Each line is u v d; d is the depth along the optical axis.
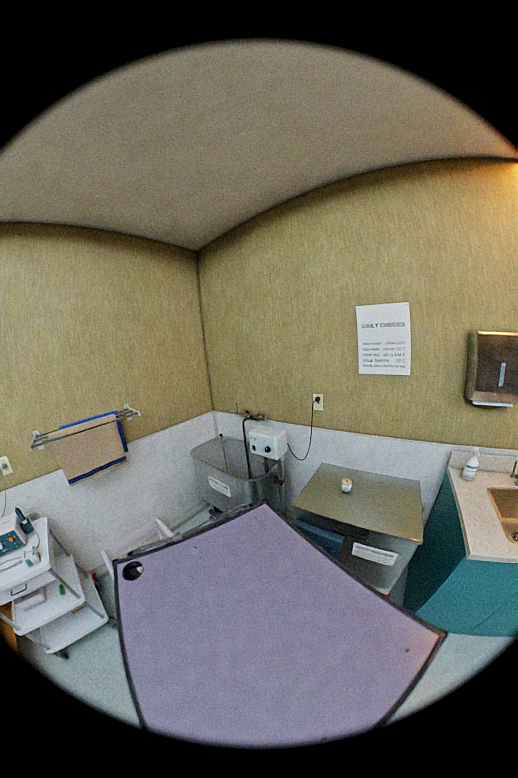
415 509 0.658
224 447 1.847
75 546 0.877
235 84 0.229
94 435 0.958
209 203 0.991
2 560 0.330
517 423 0.552
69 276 0.852
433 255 0.667
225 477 1.281
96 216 0.789
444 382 0.798
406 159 0.504
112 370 1.192
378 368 1.006
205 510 1.871
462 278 0.613
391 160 0.546
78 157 0.343
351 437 1.191
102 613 0.595
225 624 0.263
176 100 0.258
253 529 0.543
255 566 0.414
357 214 0.820
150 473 1.445
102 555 0.951
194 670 0.159
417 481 0.823
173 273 1.490
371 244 0.840
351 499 0.824
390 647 0.159
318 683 0.129
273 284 1.275
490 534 0.362
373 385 1.048
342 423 1.219
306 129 0.455
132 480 1.314
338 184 0.804
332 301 1.074
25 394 0.730
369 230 0.818
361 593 0.295
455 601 0.373
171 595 0.321
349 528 0.692
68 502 0.903
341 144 0.519
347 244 0.917
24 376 0.720
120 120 0.265
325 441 1.314
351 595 0.297
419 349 0.848
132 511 1.291
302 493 0.926
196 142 0.499
